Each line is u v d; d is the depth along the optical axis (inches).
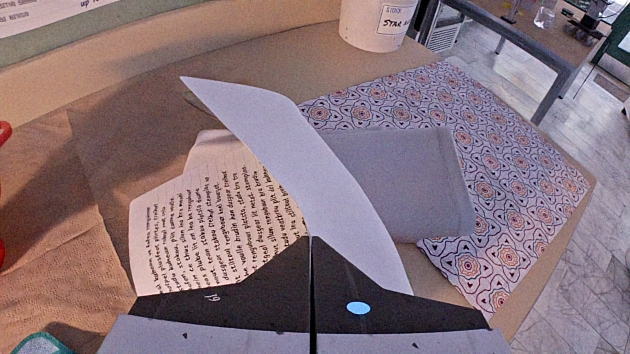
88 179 11.86
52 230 10.30
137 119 14.38
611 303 48.24
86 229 10.61
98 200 11.35
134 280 9.32
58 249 9.93
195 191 10.48
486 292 11.11
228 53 18.75
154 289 9.11
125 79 16.13
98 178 12.02
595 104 98.59
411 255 11.84
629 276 52.52
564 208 14.37
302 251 4.09
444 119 17.21
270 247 8.63
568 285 50.00
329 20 23.00
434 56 21.94
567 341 43.25
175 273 9.10
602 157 77.39
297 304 2.76
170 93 15.79
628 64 115.49
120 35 14.30
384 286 5.93
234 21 18.24
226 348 2.13
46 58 12.35
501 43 102.08
